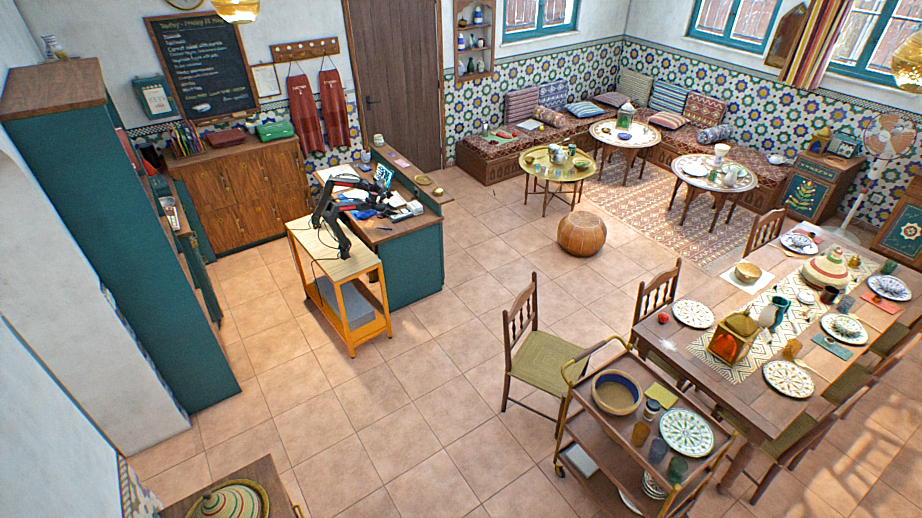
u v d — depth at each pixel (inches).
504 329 104.41
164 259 97.40
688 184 184.37
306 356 136.90
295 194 174.74
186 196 153.39
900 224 166.93
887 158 163.78
